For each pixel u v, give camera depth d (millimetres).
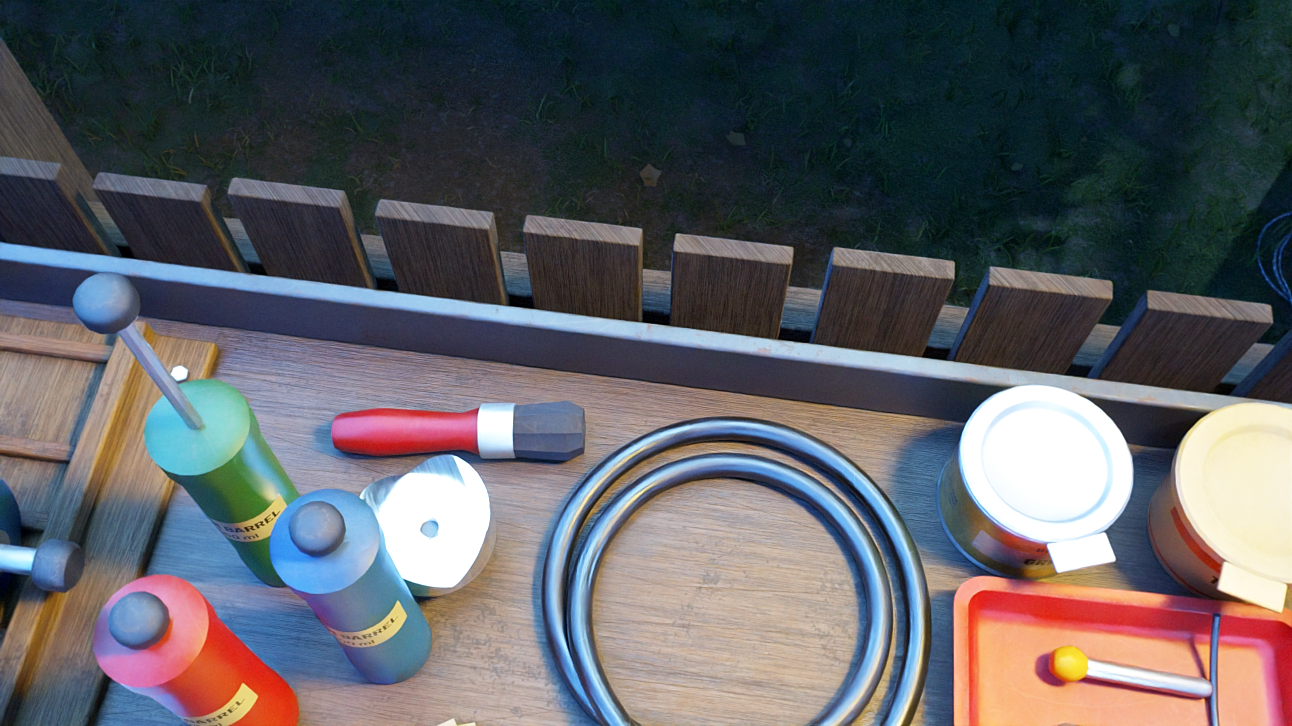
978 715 766
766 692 777
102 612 608
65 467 837
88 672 774
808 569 812
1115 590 773
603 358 853
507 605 803
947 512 810
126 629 579
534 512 832
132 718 773
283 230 1013
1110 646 784
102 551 810
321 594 613
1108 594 772
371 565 619
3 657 761
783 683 779
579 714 772
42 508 824
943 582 807
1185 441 764
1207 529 738
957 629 763
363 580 621
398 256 1023
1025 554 768
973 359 1032
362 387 875
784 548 819
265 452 689
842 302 983
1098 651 783
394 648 727
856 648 788
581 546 821
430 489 792
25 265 858
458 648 791
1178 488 751
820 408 864
